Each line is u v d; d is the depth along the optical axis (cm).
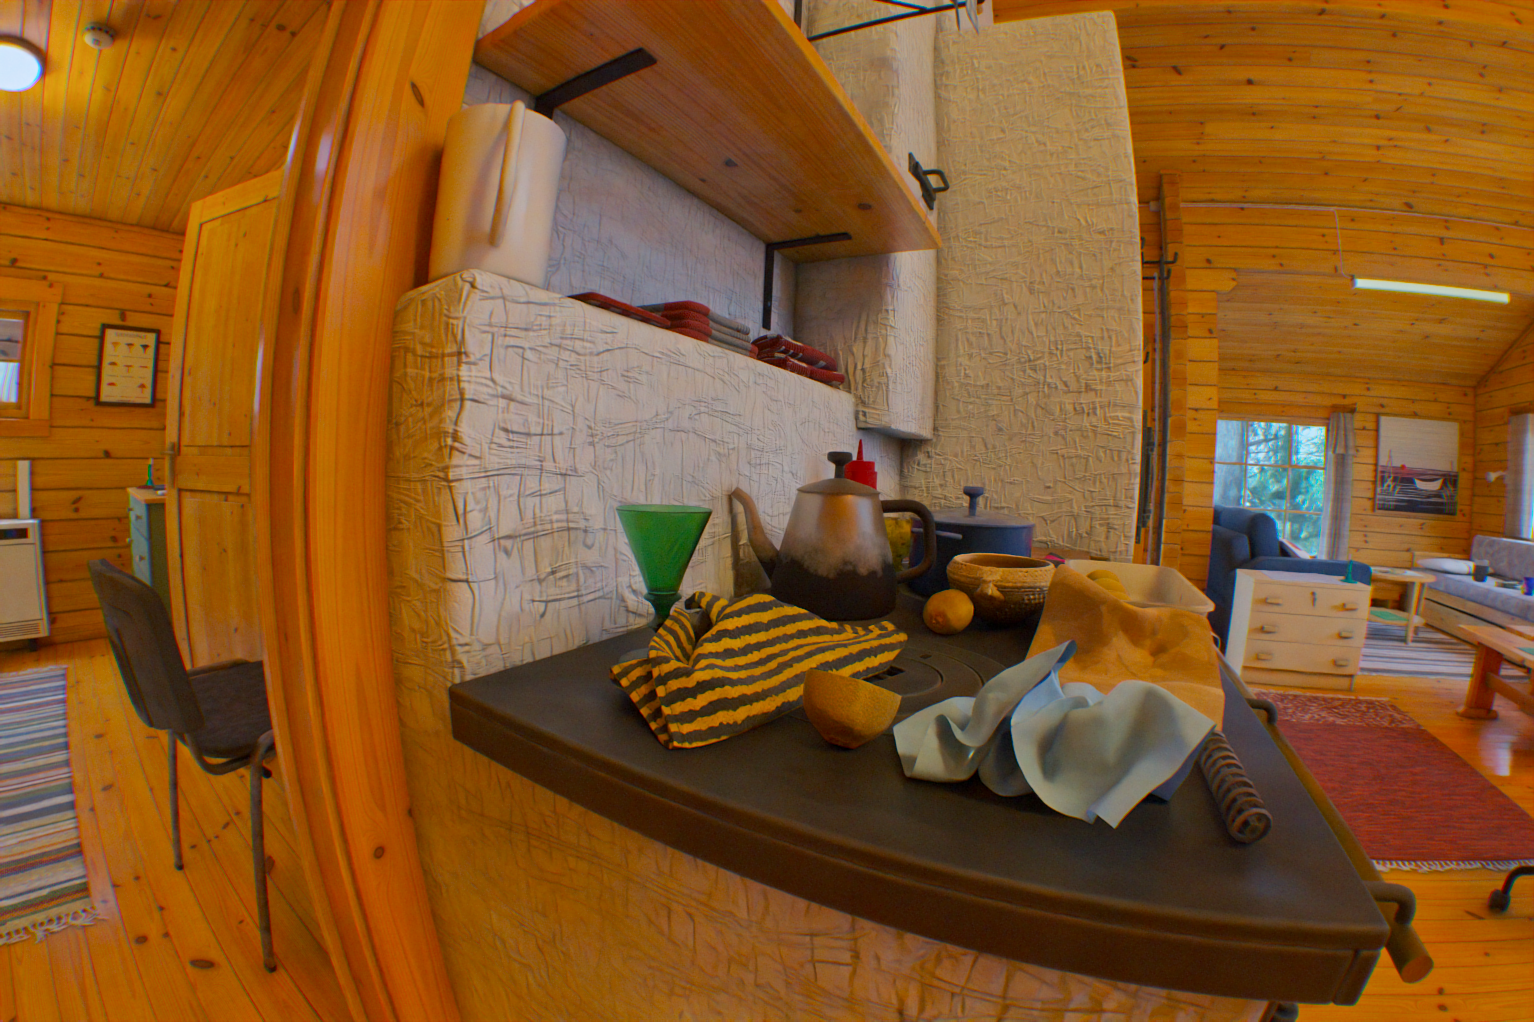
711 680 34.3
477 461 39.1
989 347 121.1
